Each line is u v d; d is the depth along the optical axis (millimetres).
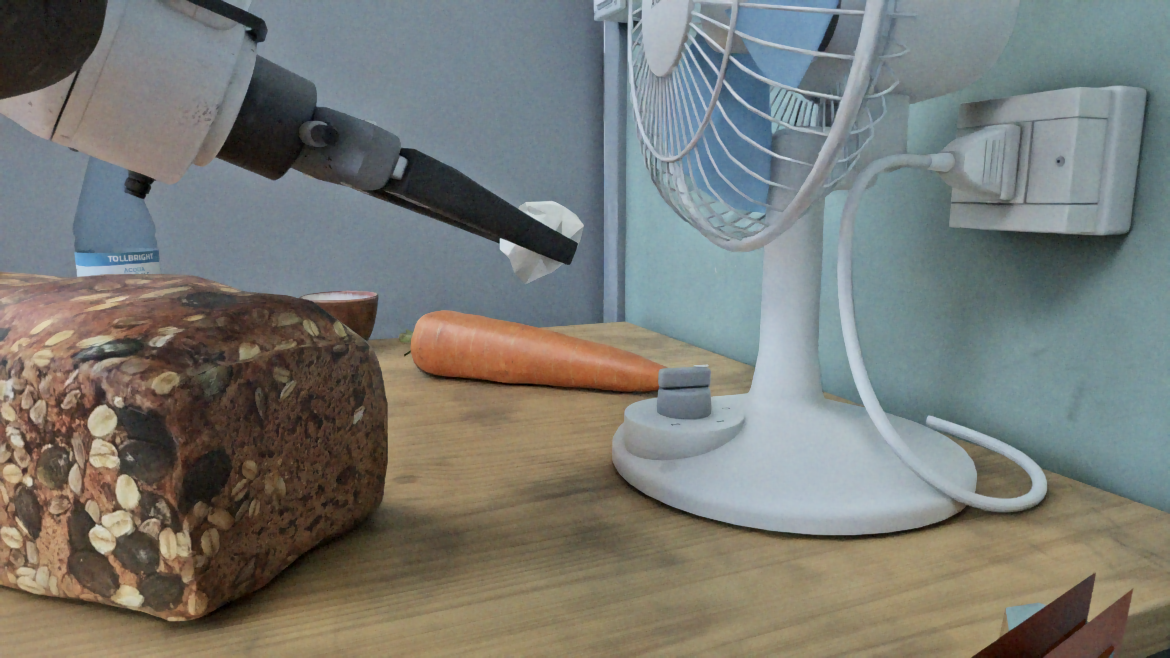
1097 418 442
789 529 356
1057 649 116
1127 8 411
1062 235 454
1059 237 456
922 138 546
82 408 266
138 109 283
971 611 294
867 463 387
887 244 584
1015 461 433
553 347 618
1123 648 295
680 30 370
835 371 648
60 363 267
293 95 330
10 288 321
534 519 377
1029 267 475
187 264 853
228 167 855
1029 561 334
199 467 264
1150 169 406
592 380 611
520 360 623
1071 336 453
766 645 272
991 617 289
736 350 787
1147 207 409
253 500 288
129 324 279
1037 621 126
